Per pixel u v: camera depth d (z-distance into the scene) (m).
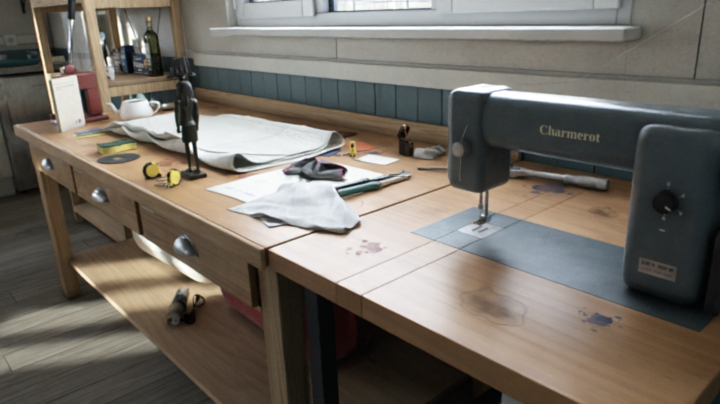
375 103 1.985
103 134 2.118
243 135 1.957
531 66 1.508
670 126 0.754
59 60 4.318
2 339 2.296
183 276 2.373
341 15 2.067
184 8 2.851
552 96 0.919
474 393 1.827
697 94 1.210
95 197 1.740
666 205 0.754
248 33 2.321
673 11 1.227
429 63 1.764
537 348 0.715
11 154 4.051
